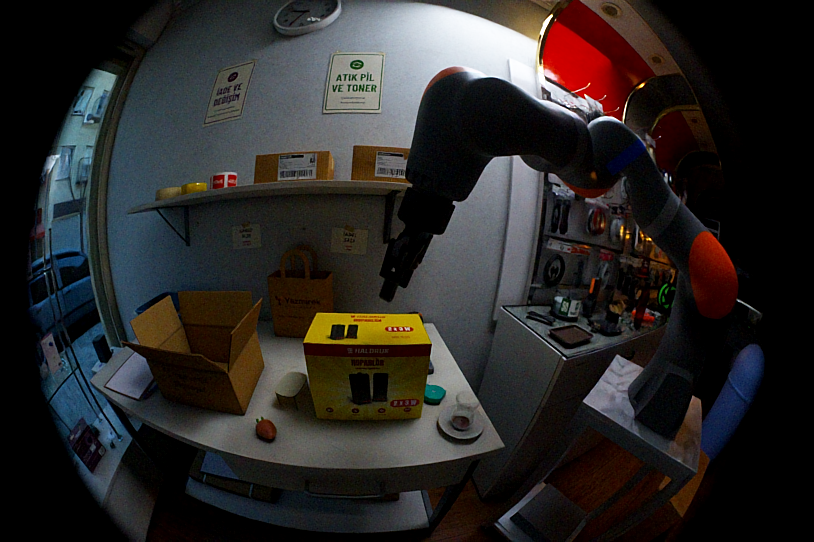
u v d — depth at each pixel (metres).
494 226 0.886
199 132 0.569
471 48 0.631
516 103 0.185
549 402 0.609
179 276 0.725
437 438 0.413
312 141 0.691
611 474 0.728
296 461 0.321
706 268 0.172
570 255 0.967
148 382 0.342
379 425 0.442
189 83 0.455
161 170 0.565
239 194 0.564
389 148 0.577
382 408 0.446
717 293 0.145
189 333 0.489
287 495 0.653
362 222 0.807
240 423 0.367
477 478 0.922
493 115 0.191
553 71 0.650
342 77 0.623
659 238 0.289
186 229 0.677
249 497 0.567
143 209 0.424
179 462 0.649
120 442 0.283
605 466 0.811
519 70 0.665
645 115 0.793
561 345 0.630
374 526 0.588
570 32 0.432
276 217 0.750
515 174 0.813
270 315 0.850
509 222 0.869
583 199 0.868
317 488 0.364
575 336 0.657
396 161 0.588
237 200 0.700
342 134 0.701
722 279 0.130
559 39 0.500
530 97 0.189
